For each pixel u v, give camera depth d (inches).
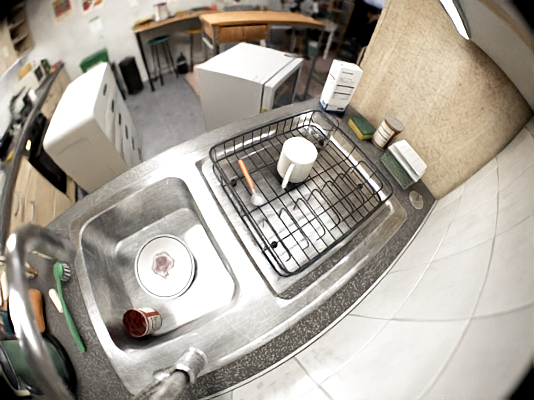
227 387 10.46
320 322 13.79
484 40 3.80
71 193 44.53
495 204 7.09
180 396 9.32
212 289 19.99
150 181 18.03
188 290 19.57
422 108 18.31
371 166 22.13
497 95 7.76
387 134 21.48
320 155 22.05
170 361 10.83
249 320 13.43
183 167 19.16
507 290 2.54
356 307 14.22
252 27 43.86
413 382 3.35
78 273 12.44
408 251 16.40
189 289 19.64
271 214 17.95
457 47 9.28
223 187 17.91
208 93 38.49
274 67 35.14
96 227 16.41
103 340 10.18
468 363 2.00
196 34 79.53
